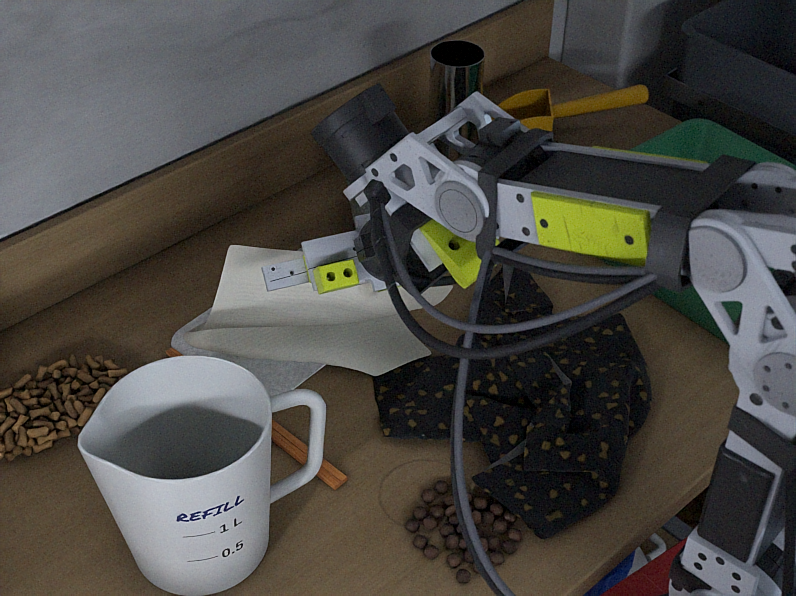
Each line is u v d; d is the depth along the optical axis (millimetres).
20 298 1205
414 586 983
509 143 814
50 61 1128
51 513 1036
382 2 1400
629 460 1088
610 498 1048
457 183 792
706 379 1168
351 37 1392
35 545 1010
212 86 1281
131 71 1198
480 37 1515
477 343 1150
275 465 1079
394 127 876
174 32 1212
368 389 1153
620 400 1100
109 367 1149
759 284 674
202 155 1290
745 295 684
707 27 1536
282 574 990
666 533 1815
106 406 932
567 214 747
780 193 713
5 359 1179
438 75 1269
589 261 1304
